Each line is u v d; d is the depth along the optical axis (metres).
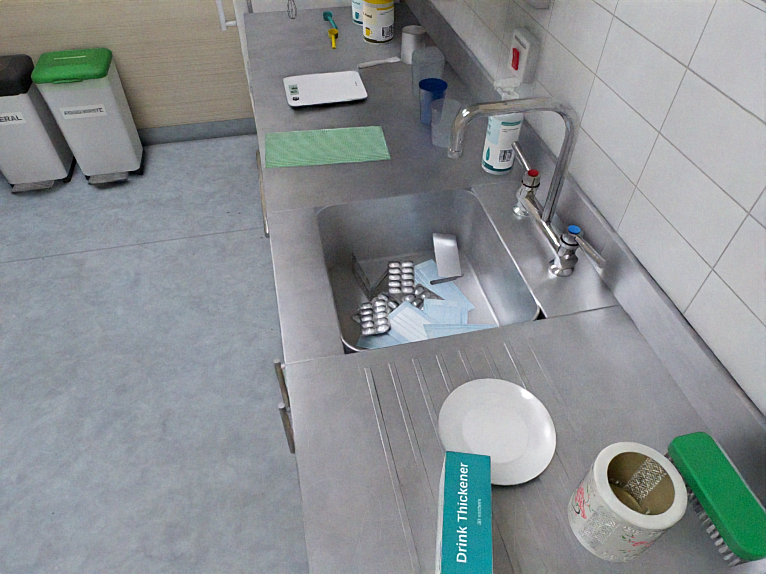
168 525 1.548
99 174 2.651
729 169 0.690
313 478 0.728
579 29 0.964
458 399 0.801
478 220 1.185
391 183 1.202
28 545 1.506
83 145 2.556
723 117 0.687
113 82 2.459
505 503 0.707
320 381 0.836
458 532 0.585
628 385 0.837
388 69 1.603
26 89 2.341
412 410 0.802
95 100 2.414
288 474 1.657
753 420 0.702
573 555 0.662
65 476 1.645
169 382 1.884
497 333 0.906
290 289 0.972
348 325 1.150
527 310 1.003
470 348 0.884
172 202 2.595
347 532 0.679
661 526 0.573
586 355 0.876
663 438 0.775
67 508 1.578
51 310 2.109
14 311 2.104
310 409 0.801
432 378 0.842
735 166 0.681
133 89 2.717
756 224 0.663
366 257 1.283
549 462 0.730
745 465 0.727
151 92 2.748
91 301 2.145
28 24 2.411
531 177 1.057
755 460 0.709
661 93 0.788
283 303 0.948
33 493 1.608
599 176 0.974
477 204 1.175
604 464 0.620
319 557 0.659
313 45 1.718
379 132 1.345
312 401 0.811
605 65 0.907
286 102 1.455
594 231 0.998
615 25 0.865
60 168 2.623
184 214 2.532
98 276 2.242
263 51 1.682
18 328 2.045
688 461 0.700
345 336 1.129
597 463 0.621
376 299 1.195
